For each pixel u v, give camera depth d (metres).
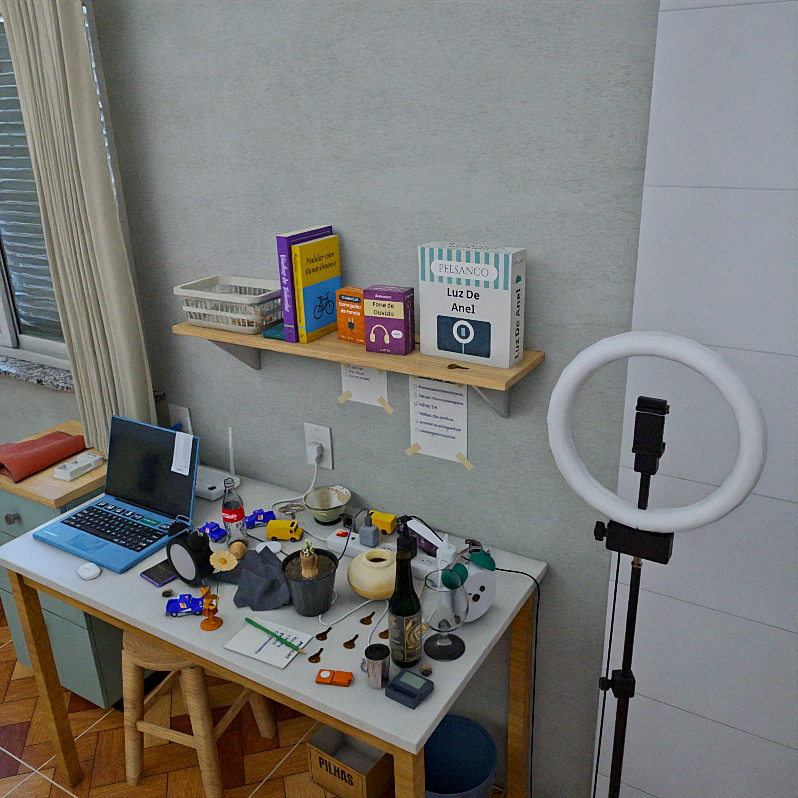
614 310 1.434
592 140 1.352
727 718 1.452
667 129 1.168
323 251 1.633
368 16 1.494
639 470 1.047
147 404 2.052
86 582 1.676
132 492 1.963
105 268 1.899
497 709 1.941
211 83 1.748
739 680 1.412
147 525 1.867
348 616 1.538
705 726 1.482
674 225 1.208
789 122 1.082
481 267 1.402
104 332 1.985
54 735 2.008
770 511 1.278
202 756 1.936
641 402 1.014
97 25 1.870
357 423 1.863
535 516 1.683
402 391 1.759
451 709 2.029
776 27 1.053
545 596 1.742
